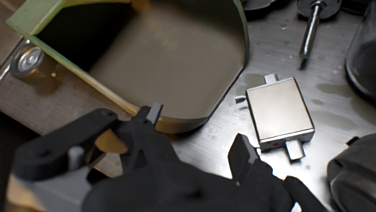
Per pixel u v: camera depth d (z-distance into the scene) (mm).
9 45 404
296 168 213
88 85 329
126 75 308
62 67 360
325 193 200
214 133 249
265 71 258
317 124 222
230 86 260
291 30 268
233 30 275
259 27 282
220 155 238
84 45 338
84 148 103
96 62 333
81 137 101
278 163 219
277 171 217
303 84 240
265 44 271
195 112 258
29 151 81
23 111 348
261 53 268
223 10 262
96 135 110
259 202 91
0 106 368
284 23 274
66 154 90
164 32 317
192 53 289
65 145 92
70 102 327
